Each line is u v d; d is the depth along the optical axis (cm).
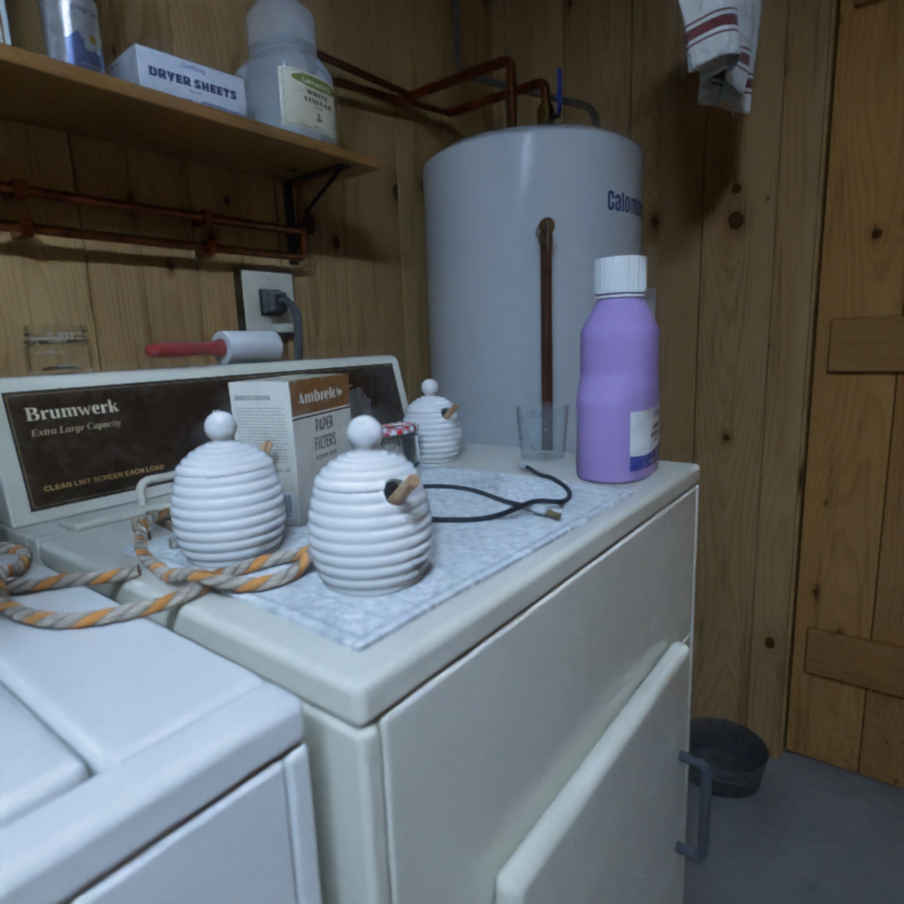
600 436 75.0
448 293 125.4
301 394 61.0
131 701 32.8
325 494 43.2
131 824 25.6
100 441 74.3
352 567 42.7
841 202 130.7
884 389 131.6
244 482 50.2
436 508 66.8
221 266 110.9
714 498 154.6
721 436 151.1
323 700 35.4
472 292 120.6
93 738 29.8
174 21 100.6
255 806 30.7
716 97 115.0
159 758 28.1
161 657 37.4
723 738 158.5
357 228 136.7
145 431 78.7
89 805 25.3
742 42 106.2
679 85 143.5
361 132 135.4
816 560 145.3
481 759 44.3
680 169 146.5
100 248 94.4
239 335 94.1
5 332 85.4
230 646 41.1
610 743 60.5
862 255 130.0
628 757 62.5
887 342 128.4
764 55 132.2
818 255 133.3
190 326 107.1
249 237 115.1
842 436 137.8
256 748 30.5
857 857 125.4
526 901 45.9
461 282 122.0
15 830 24.1
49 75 70.7
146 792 26.3
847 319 132.0
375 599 43.5
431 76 152.4
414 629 39.8
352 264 136.4
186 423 83.2
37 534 64.2
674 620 81.9
